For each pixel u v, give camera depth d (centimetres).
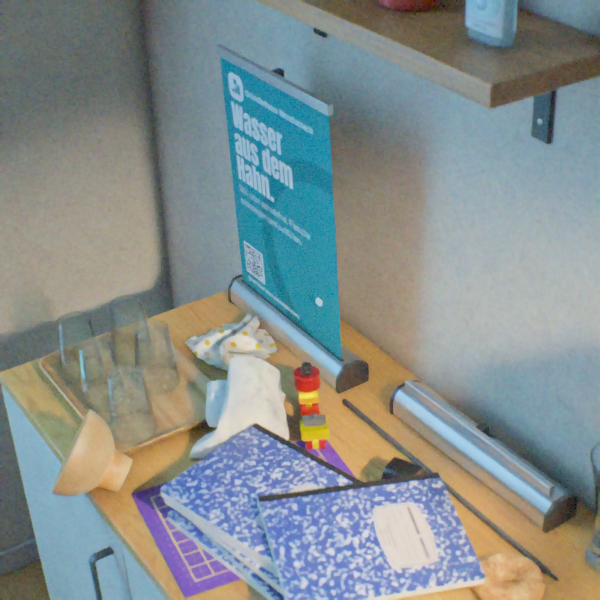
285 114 168.1
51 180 232.7
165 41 223.2
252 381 169.3
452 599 144.2
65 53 221.9
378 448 169.9
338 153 183.2
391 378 184.5
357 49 169.2
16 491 263.0
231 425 165.1
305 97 160.6
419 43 126.2
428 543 144.1
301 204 173.9
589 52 123.0
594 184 136.6
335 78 176.8
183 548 152.9
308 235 175.6
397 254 178.3
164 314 202.2
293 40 183.4
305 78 184.1
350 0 139.7
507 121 146.3
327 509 147.9
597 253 140.1
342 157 182.6
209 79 212.6
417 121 162.6
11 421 192.5
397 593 137.4
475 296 164.6
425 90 158.7
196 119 222.8
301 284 183.6
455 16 133.8
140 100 236.2
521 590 141.1
